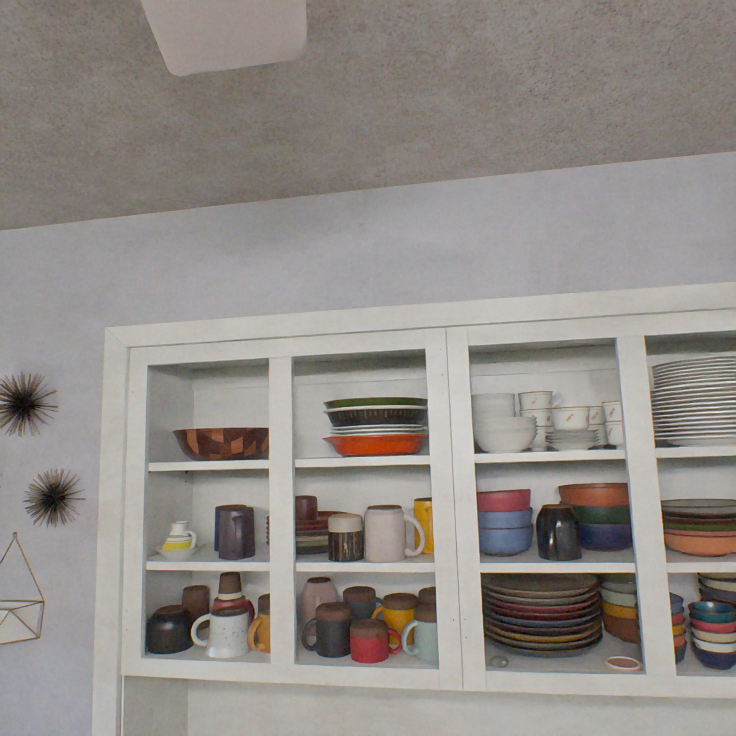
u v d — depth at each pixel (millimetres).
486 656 1196
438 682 1130
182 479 1537
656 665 1067
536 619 1159
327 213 1317
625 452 1141
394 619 1291
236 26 433
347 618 1239
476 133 1088
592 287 1189
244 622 1272
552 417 1243
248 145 1106
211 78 903
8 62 847
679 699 1315
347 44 837
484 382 1493
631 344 1156
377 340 1250
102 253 1407
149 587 1350
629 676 1072
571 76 924
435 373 1217
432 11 778
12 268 1448
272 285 1315
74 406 1362
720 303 1124
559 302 1179
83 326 1388
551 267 1210
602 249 1196
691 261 1162
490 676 1115
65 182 1227
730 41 848
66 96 934
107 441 1314
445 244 1257
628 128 1083
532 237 1226
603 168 1220
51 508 1312
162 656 1250
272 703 1475
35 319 1415
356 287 1279
